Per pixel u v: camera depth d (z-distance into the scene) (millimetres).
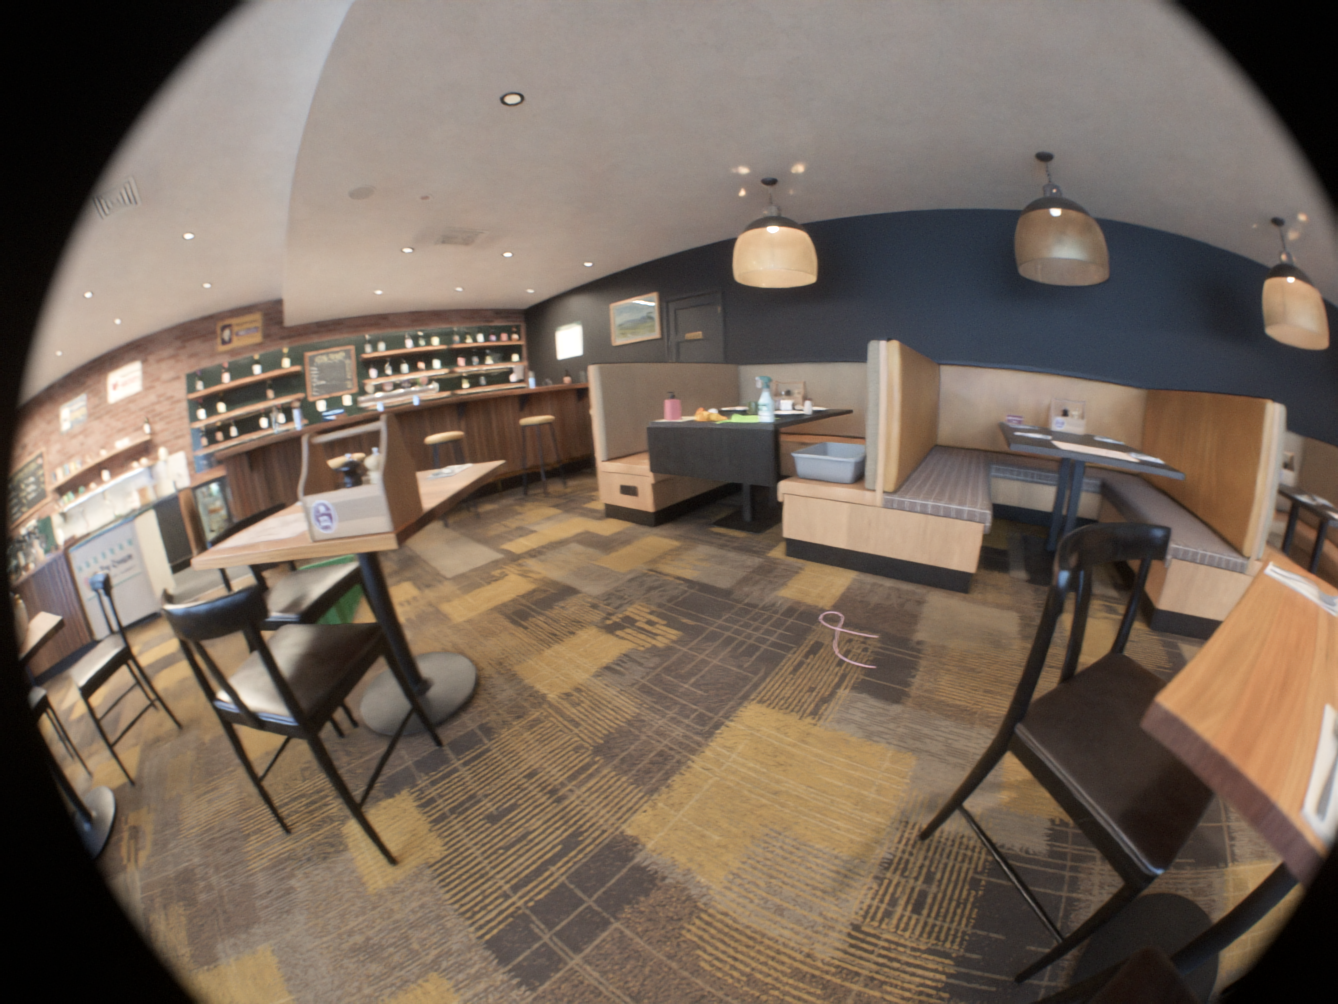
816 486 2111
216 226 1081
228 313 2460
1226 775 102
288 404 3565
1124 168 1061
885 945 501
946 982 380
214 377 2538
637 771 1014
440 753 1006
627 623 1756
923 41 812
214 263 1473
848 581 2022
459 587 2102
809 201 2871
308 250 1893
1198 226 1065
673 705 1271
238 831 457
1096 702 496
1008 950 393
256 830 502
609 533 2859
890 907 583
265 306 2905
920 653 1419
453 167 1703
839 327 3581
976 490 1918
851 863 708
